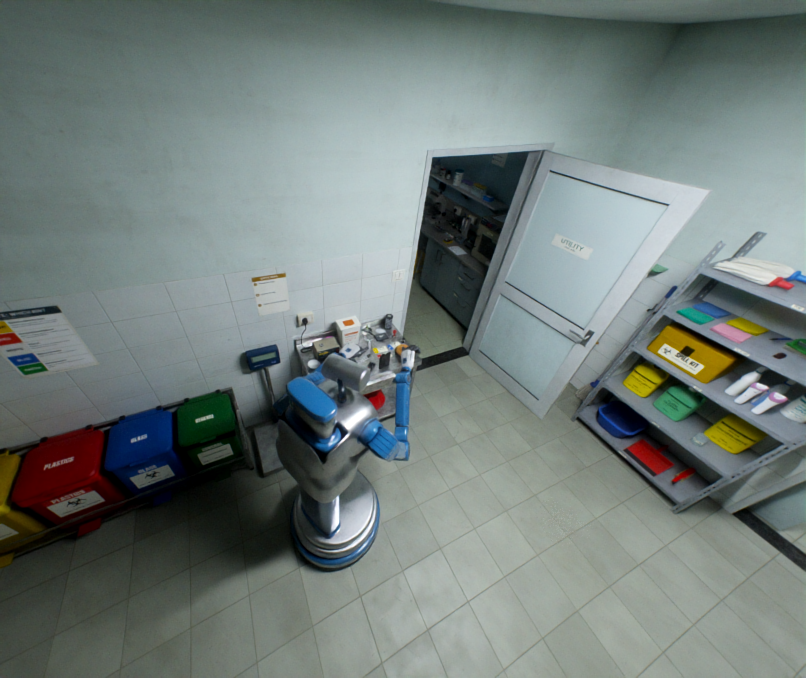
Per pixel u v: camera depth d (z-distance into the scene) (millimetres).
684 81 2352
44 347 1819
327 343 2407
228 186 1702
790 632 2210
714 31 2212
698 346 2289
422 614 2051
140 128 1447
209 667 1849
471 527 2426
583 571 2296
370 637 1961
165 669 1841
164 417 2283
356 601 2070
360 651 1918
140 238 1685
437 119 1956
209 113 1505
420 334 4031
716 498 2746
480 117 2068
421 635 1985
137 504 2307
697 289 2501
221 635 1934
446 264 4086
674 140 2442
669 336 2412
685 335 2337
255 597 2056
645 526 2554
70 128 1373
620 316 2990
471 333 3719
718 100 2239
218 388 2492
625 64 2308
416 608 2069
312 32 1493
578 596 2193
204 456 2330
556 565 2304
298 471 1511
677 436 2495
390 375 2437
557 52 2042
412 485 2617
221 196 1716
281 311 2300
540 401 3127
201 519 2347
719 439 2448
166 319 1990
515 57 1946
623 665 1992
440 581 2175
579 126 2452
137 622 1963
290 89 1574
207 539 2261
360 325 2469
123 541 2237
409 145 1975
